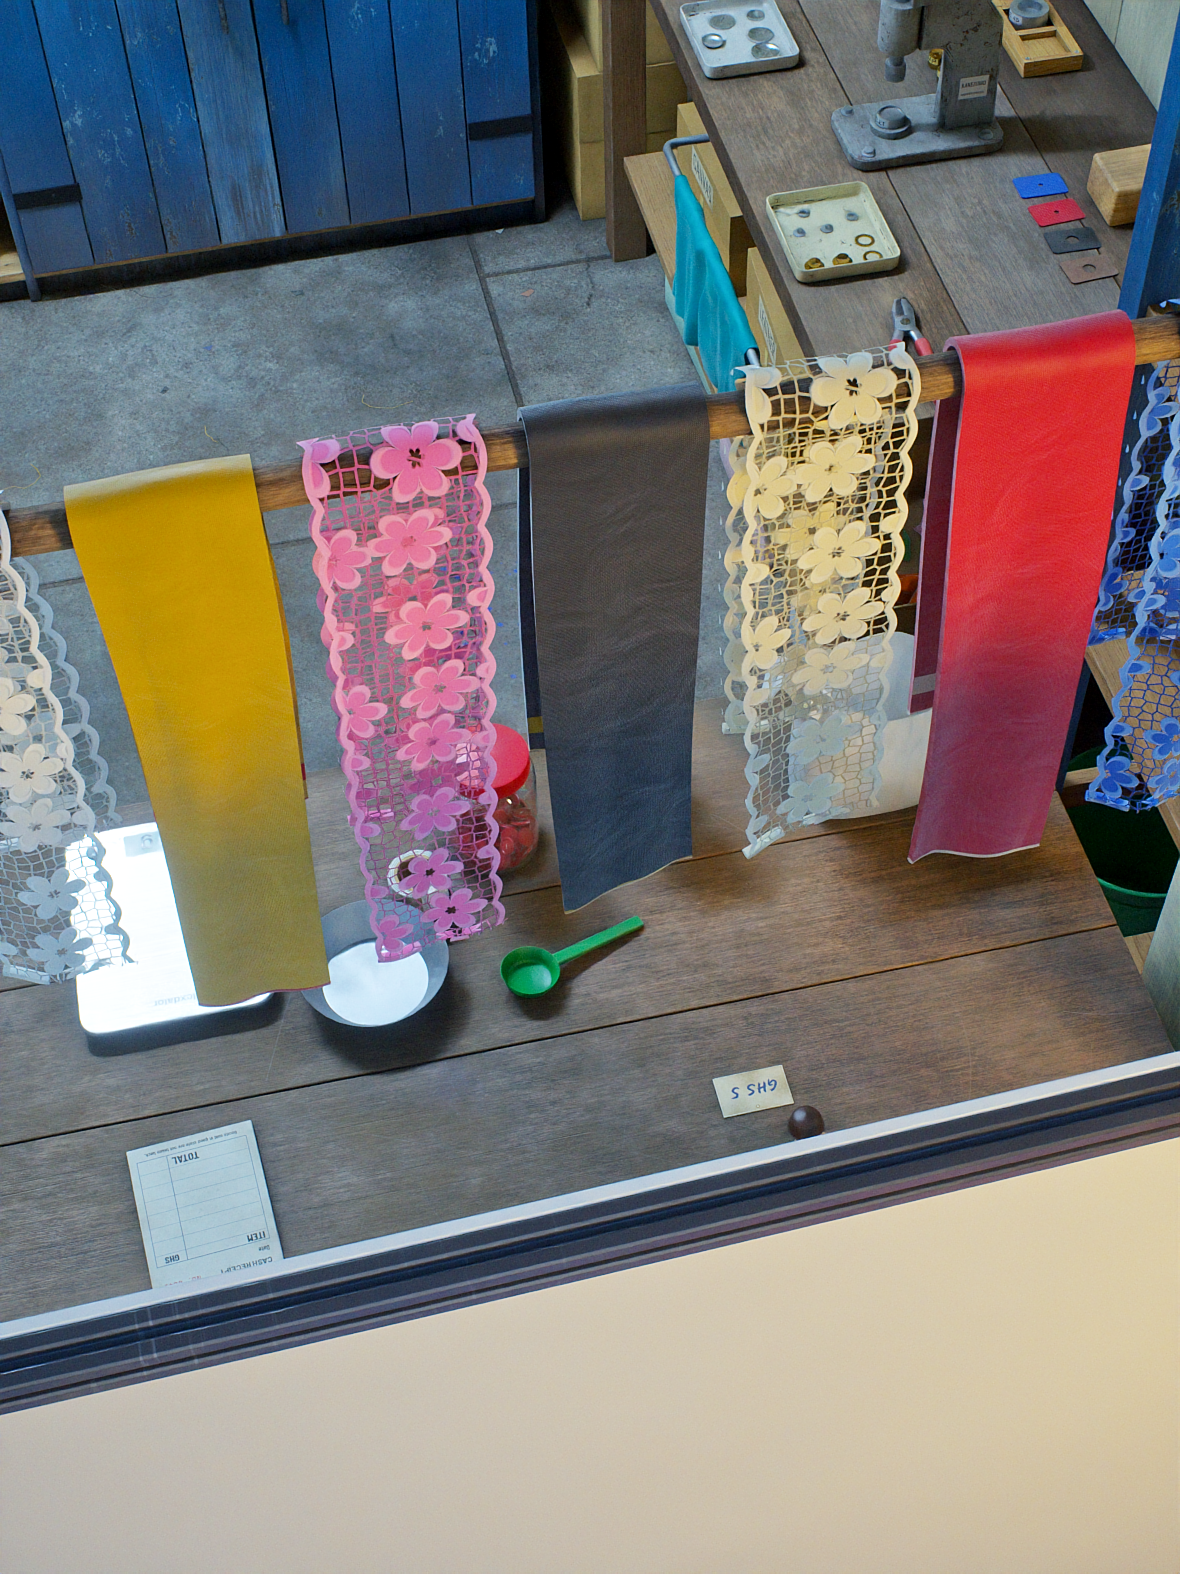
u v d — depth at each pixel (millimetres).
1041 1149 802
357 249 3876
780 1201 790
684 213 2767
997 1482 1152
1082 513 1076
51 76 3455
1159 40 2699
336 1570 1017
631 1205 790
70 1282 1745
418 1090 1848
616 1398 937
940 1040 1867
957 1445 1091
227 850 1126
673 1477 1028
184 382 3668
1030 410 1019
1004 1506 1188
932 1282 923
